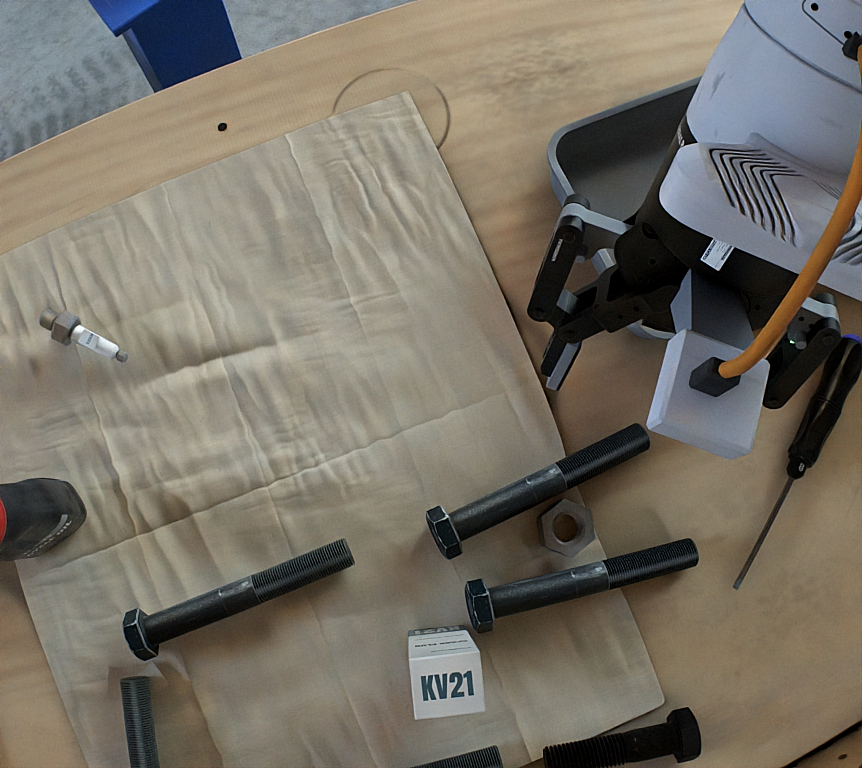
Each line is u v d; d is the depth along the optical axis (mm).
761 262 262
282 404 462
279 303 473
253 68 505
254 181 487
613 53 508
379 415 461
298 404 462
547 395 465
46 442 458
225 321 471
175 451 457
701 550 448
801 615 440
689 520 451
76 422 460
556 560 445
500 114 498
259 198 485
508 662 435
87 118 1457
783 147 227
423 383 465
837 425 462
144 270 476
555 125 497
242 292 474
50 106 1464
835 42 197
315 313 472
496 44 508
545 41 509
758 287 272
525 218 485
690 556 429
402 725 428
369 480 454
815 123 216
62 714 429
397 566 445
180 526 449
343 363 467
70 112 1460
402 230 481
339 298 474
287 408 462
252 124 497
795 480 455
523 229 484
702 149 215
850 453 458
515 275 478
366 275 476
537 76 504
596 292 355
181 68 772
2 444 457
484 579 443
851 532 449
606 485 455
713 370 233
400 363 467
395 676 433
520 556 446
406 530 448
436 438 458
